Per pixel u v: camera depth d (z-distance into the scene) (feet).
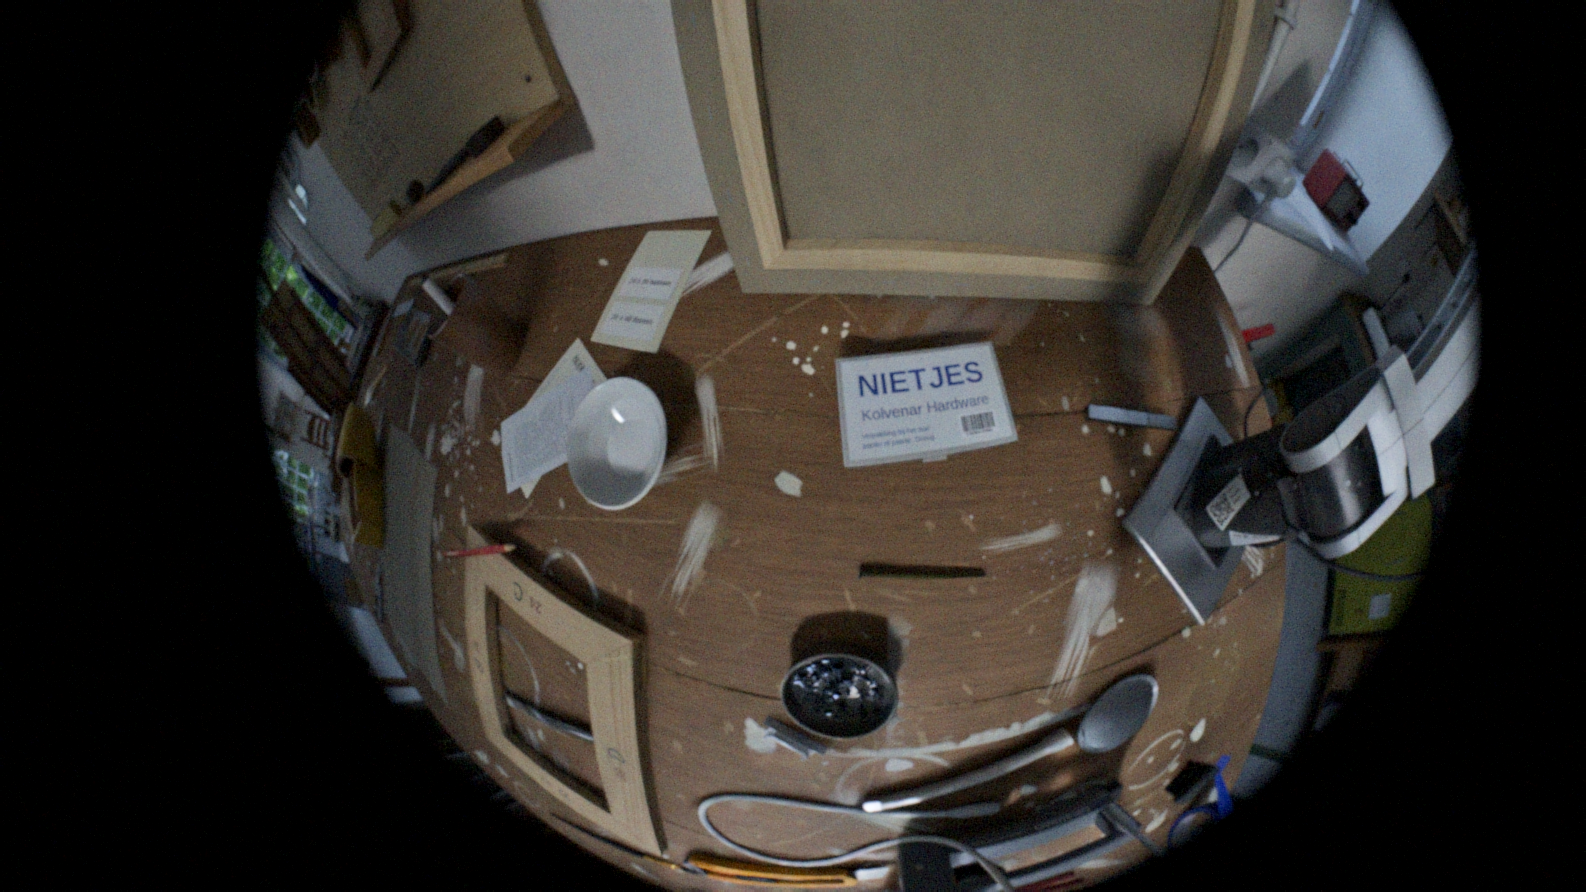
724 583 0.563
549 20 0.413
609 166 0.910
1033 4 0.411
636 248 1.068
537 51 0.443
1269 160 0.523
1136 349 0.837
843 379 0.750
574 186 0.955
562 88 0.588
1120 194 0.697
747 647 0.486
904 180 0.734
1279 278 1.155
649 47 0.592
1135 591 0.496
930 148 0.672
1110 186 0.686
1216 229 0.993
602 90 0.665
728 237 0.791
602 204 1.056
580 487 0.559
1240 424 0.673
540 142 0.752
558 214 1.064
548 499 0.607
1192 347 0.831
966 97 0.580
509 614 0.376
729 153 0.627
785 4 0.443
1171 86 0.457
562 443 0.694
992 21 0.453
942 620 0.526
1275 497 0.301
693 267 1.007
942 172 0.714
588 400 0.677
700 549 0.599
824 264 0.855
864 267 0.860
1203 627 0.374
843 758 0.327
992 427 0.687
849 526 0.642
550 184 0.921
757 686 0.432
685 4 0.381
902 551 0.612
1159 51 0.407
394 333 0.887
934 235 0.845
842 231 0.845
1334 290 1.080
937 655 0.482
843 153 0.689
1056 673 0.419
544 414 0.731
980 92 0.568
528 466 0.642
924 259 0.834
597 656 0.368
